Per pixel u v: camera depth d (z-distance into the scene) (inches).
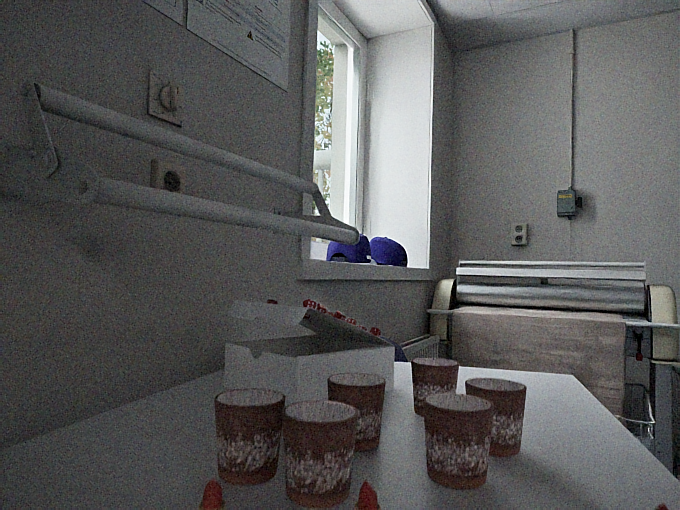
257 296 45.85
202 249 39.21
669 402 75.22
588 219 98.33
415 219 95.76
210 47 39.82
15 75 26.27
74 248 29.39
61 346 28.72
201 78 38.92
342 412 18.17
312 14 53.41
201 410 27.09
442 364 28.82
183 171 36.28
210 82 39.86
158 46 35.00
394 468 19.72
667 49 93.39
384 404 29.41
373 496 11.79
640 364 93.17
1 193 25.56
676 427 82.97
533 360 80.79
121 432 23.11
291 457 16.36
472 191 109.25
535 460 21.02
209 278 39.97
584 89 99.71
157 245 35.09
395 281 79.10
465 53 111.35
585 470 20.07
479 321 85.00
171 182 36.11
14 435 26.40
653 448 76.07
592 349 76.90
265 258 46.93
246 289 44.35
